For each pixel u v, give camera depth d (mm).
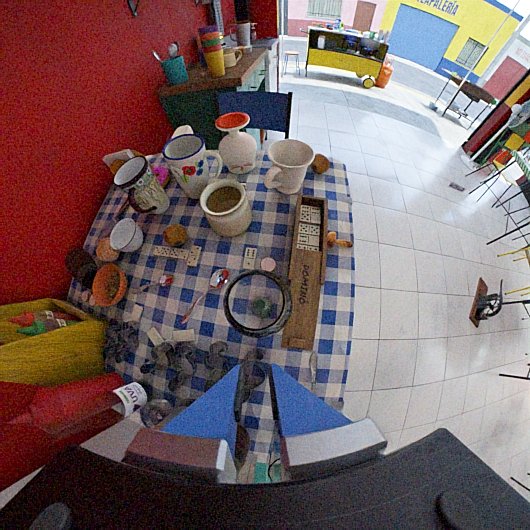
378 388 815
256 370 299
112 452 294
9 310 176
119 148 494
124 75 368
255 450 236
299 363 299
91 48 208
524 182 1230
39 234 275
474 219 1168
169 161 294
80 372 226
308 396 54
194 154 294
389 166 1405
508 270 935
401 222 1191
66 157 306
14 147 157
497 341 740
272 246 382
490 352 725
